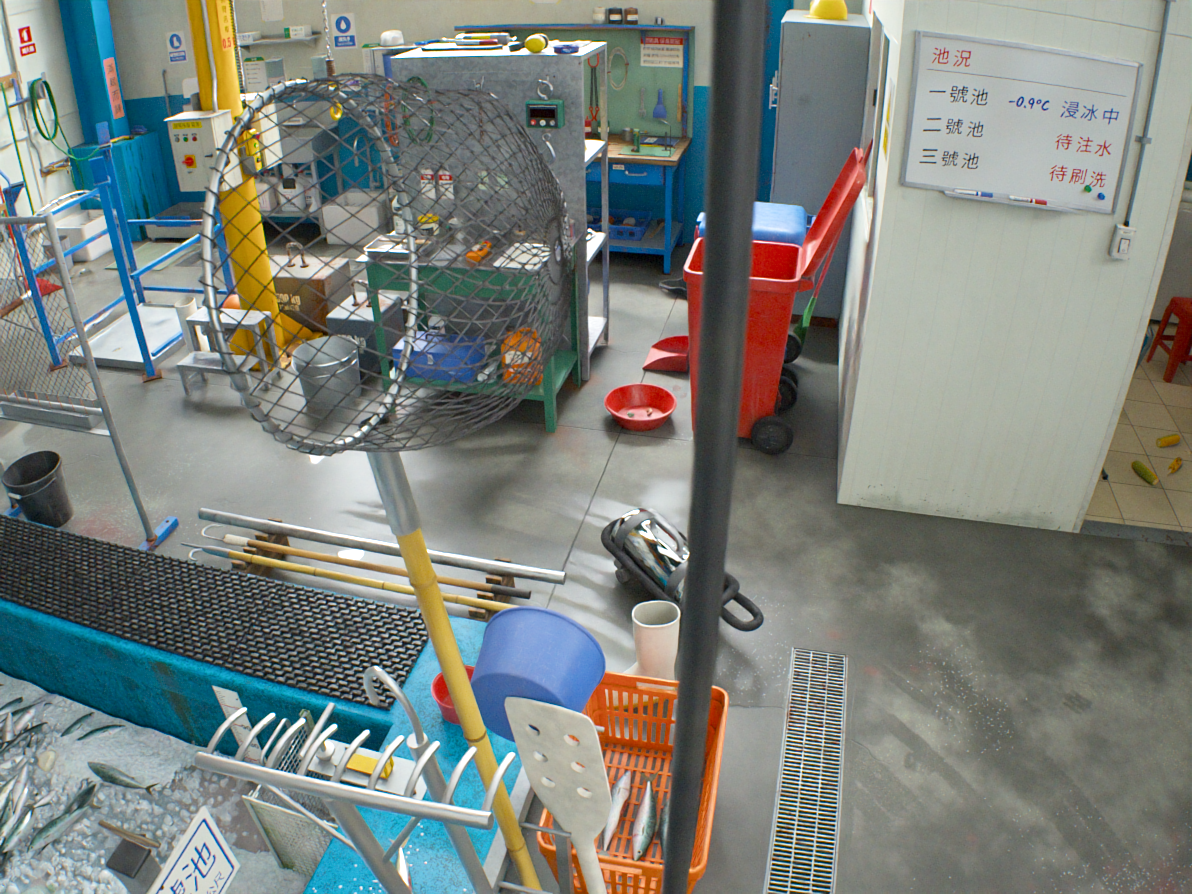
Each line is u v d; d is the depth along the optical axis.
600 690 2.528
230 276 5.369
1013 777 2.421
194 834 0.945
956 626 2.997
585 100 5.974
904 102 2.710
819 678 2.836
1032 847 2.203
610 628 3.056
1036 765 2.450
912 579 3.224
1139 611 2.992
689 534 0.294
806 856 2.257
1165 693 2.635
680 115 5.813
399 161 6.347
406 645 2.728
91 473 3.931
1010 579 3.196
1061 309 2.938
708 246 0.234
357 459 4.003
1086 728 2.551
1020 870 2.144
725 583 3.042
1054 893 2.065
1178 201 2.598
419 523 0.978
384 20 5.992
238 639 2.739
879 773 2.481
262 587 2.958
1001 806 2.337
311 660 2.672
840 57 4.260
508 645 1.341
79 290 6.078
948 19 2.520
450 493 3.764
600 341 5.004
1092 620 2.973
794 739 2.630
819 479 3.803
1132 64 2.396
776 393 3.835
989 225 2.854
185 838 0.927
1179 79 2.382
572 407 4.371
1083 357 3.009
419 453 4.037
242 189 4.382
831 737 2.613
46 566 3.041
